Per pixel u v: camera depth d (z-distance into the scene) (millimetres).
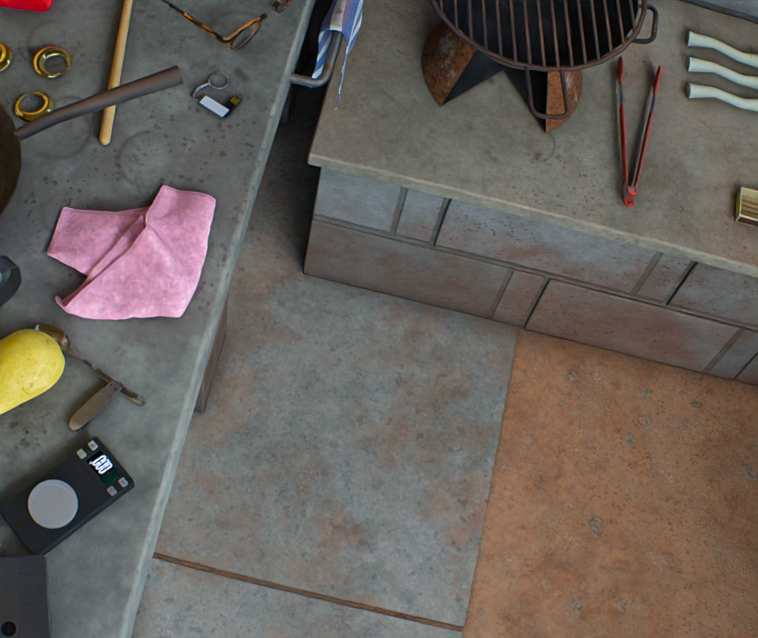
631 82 2064
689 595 2144
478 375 2267
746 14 2159
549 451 2229
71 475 1242
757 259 1945
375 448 2184
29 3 1475
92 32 1491
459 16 1890
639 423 2273
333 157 1928
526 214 1947
